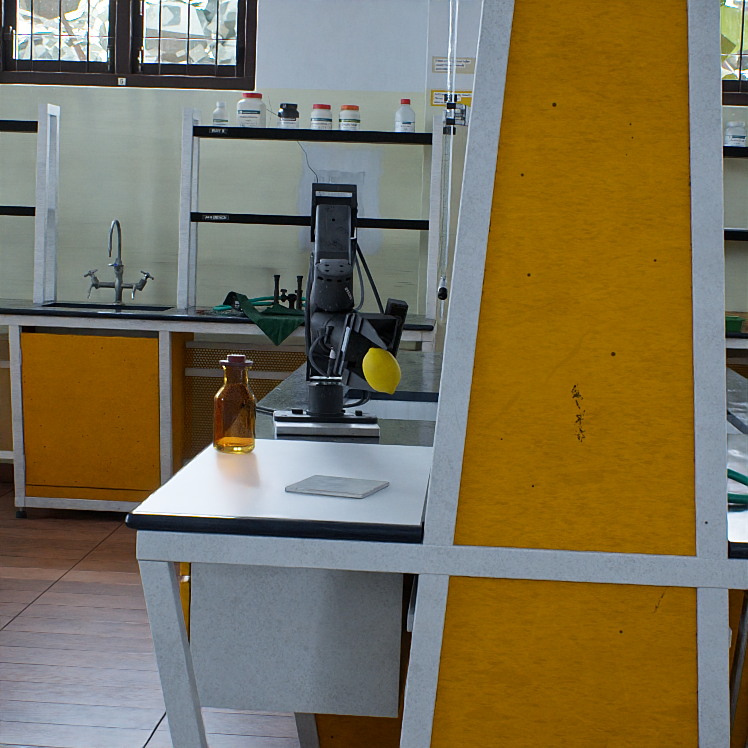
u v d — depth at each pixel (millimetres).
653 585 1997
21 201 6500
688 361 1965
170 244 6476
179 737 2054
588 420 1981
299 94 6375
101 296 6518
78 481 5865
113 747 3459
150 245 6482
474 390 1987
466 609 2017
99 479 5857
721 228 1938
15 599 4707
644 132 1939
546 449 1989
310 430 2775
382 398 3519
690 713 2012
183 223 5991
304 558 2016
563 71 1938
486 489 1999
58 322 5708
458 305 1970
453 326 1973
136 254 6490
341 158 6390
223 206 6444
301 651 2337
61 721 3619
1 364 6072
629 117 1938
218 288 6481
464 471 1999
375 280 6433
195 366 6029
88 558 5283
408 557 2007
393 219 5947
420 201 6387
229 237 6456
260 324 5633
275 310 5938
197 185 6130
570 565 1994
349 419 2836
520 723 2028
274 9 6347
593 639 2010
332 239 2623
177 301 6011
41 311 5691
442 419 1986
